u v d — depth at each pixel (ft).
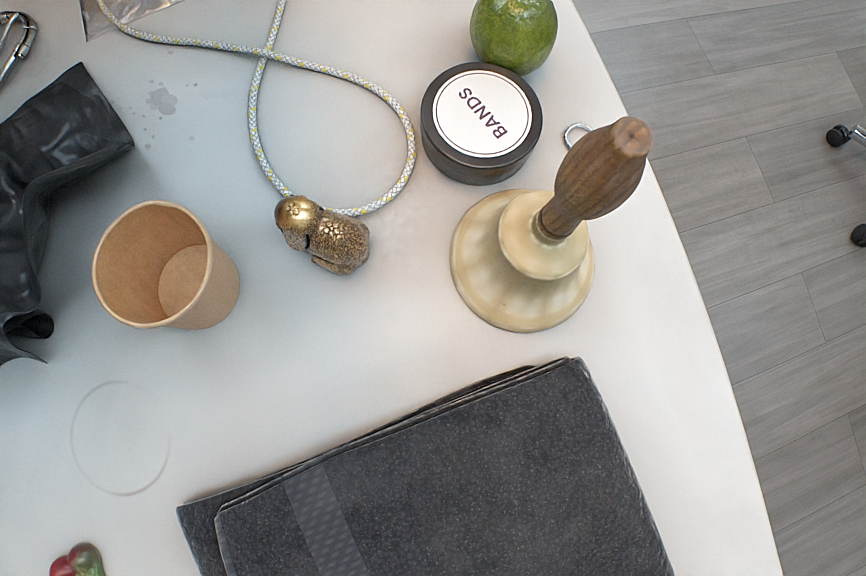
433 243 0.993
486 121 0.938
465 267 0.948
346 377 0.949
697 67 4.014
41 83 1.036
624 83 3.958
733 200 3.823
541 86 1.054
